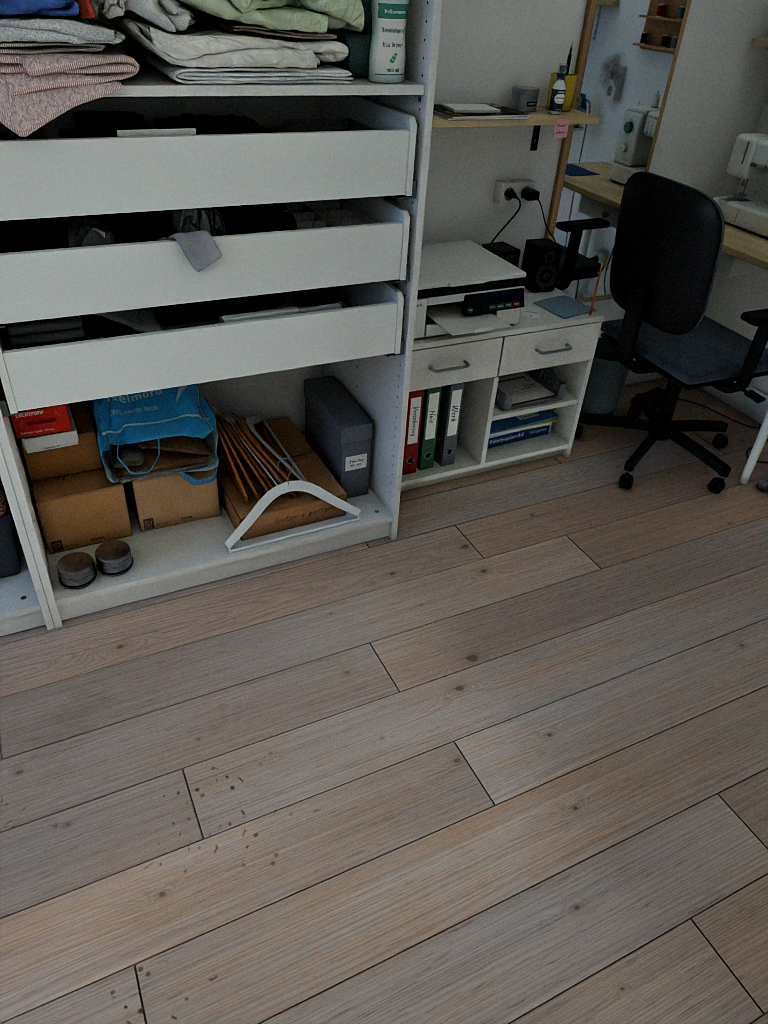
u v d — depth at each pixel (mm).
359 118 1805
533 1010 1282
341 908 1401
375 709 1777
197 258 1534
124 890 1405
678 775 1677
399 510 2425
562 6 2202
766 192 2811
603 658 1951
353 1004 1274
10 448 1606
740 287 3003
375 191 1649
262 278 1648
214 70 1387
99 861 1446
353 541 2257
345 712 1765
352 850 1493
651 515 2484
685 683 1898
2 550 1881
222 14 1337
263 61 1399
